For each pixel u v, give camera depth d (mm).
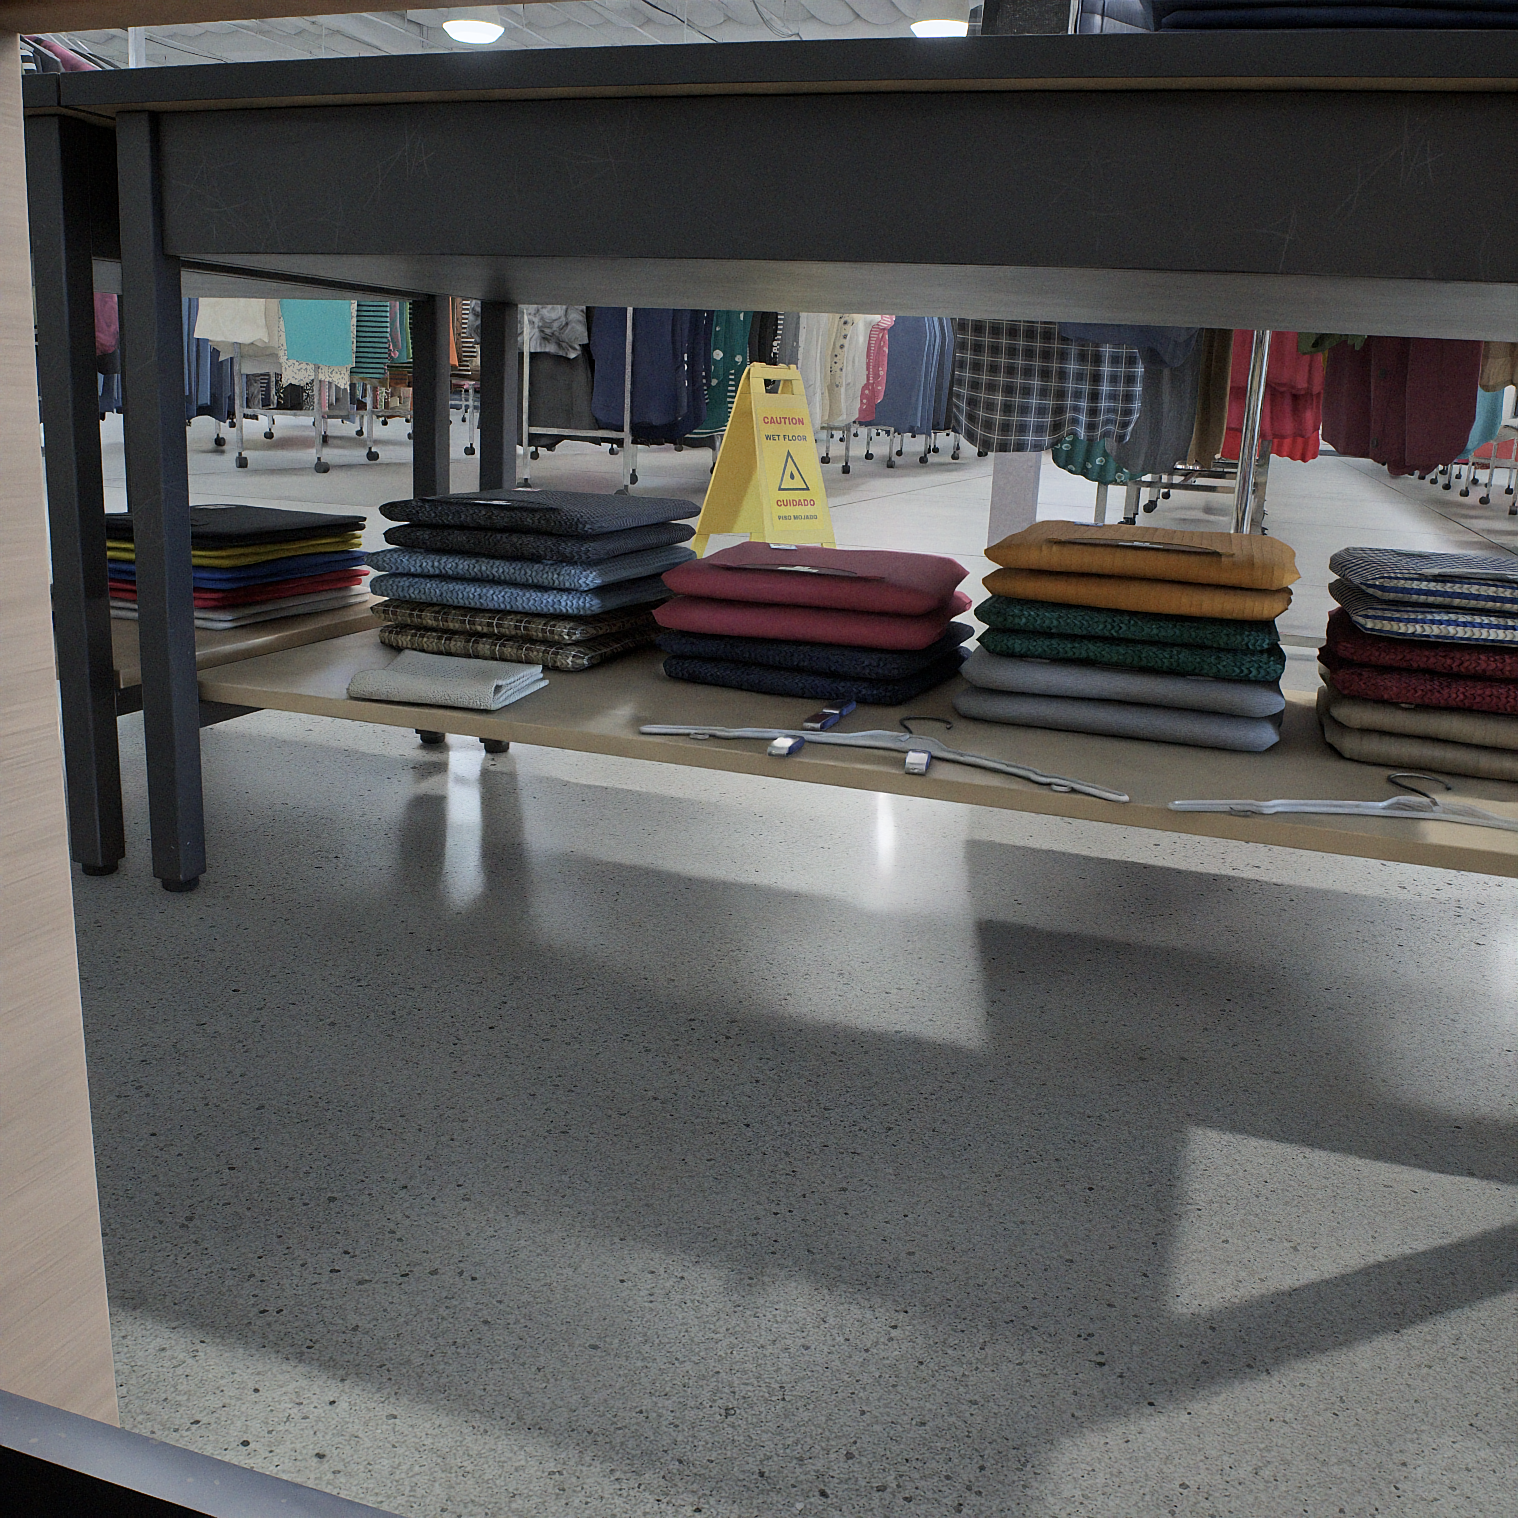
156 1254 840
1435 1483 703
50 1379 315
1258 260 990
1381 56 902
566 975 1276
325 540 1852
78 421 1346
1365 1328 827
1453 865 1067
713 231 1111
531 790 1848
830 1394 753
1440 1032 1242
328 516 1878
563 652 1529
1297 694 1621
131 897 1406
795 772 1224
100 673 1415
